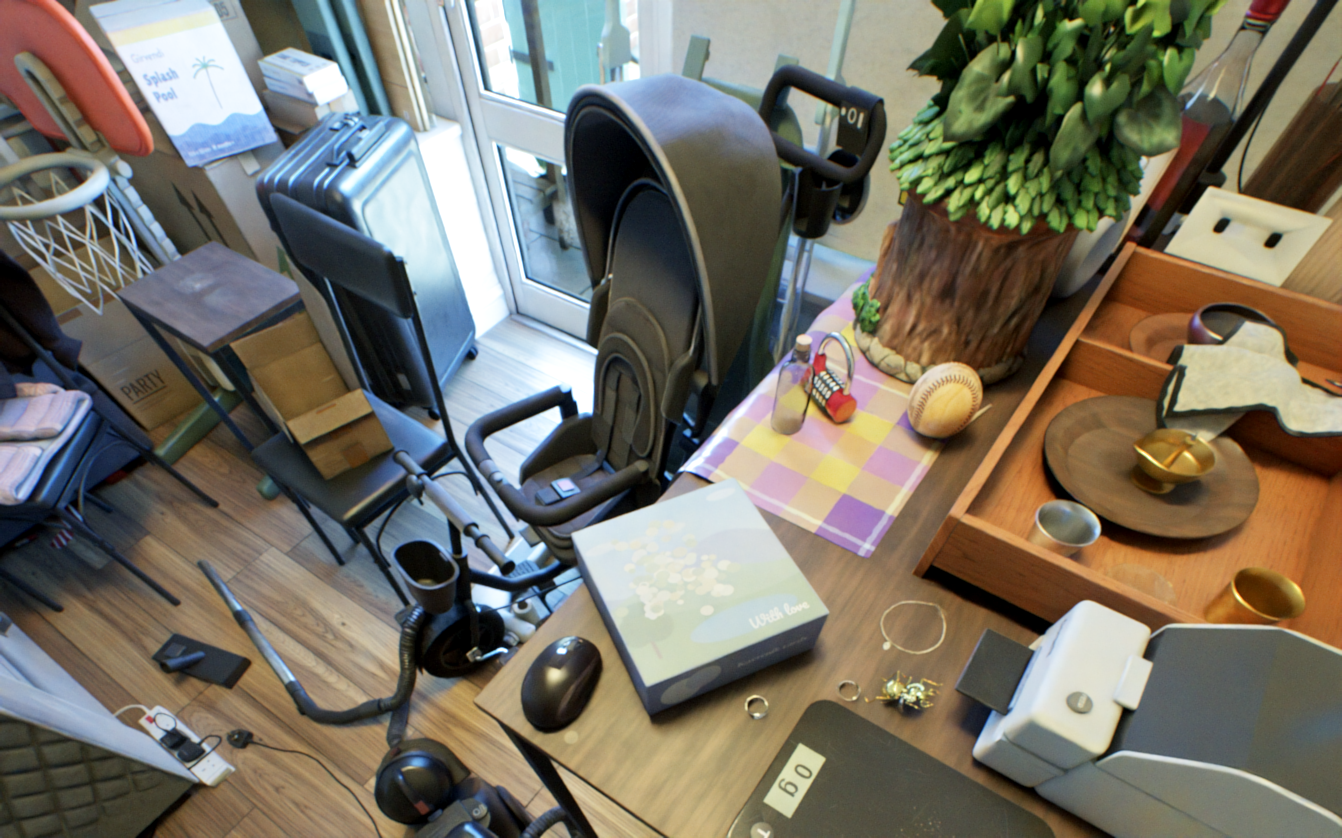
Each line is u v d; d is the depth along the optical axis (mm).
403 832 1412
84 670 1637
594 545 500
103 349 1861
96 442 1508
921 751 455
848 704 496
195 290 1328
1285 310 622
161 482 1969
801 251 1267
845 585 553
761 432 647
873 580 555
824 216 1053
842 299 761
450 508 1143
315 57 1640
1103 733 377
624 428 1243
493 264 2209
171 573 1790
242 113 1590
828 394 636
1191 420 574
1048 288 619
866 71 1145
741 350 1481
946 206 534
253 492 1941
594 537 504
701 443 1427
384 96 1755
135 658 1652
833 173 1024
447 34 1643
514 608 1620
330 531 1856
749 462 625
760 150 854
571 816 886
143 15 1414
